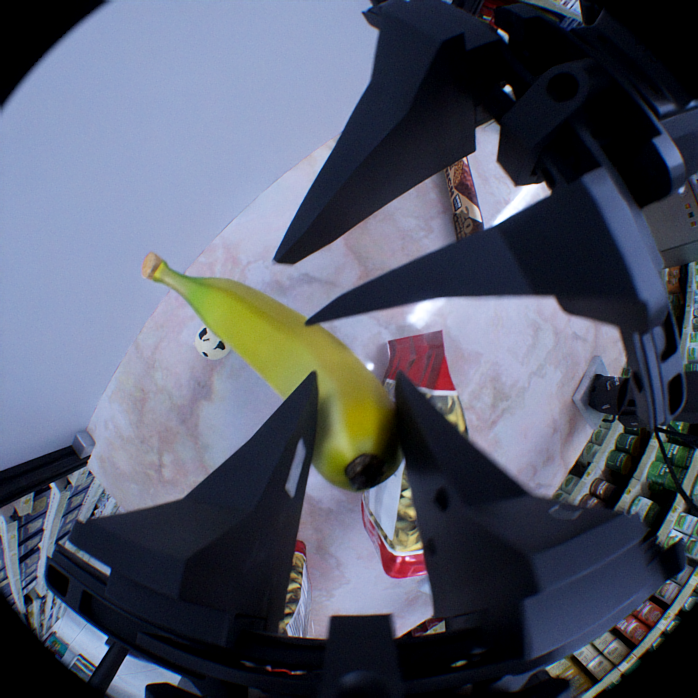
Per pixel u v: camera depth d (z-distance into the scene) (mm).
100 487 680
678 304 887
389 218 326
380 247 324
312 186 67
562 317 350
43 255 103
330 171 63
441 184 334
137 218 174
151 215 187
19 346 113
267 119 204
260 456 59
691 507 79
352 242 321
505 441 336
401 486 185
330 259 318
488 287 52
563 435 348
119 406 288
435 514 60
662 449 177
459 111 54
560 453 347
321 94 221
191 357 301
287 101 199
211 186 227
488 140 346
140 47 53
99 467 280
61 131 57
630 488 651
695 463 392
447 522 52
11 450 124
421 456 69
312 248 86
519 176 57
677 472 477
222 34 85
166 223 212
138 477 288
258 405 308
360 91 258
